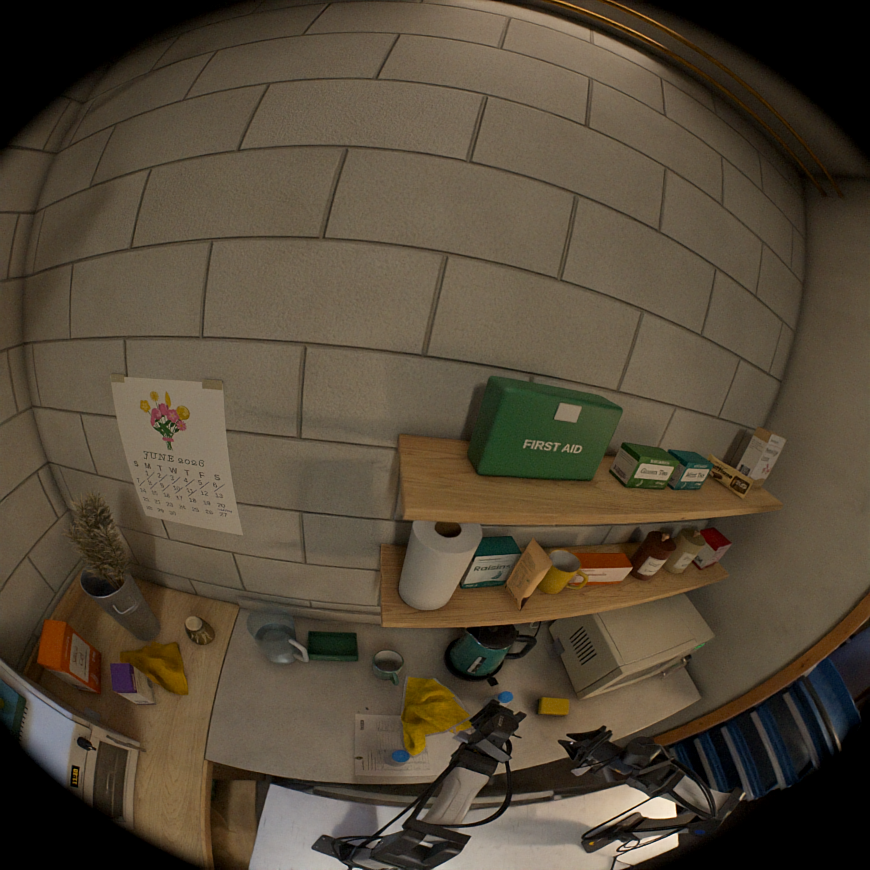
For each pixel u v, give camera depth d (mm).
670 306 541
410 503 417
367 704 635
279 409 571
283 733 484
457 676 760
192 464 599
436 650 854
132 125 191
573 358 583
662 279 512
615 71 230
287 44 165
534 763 472
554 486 521
